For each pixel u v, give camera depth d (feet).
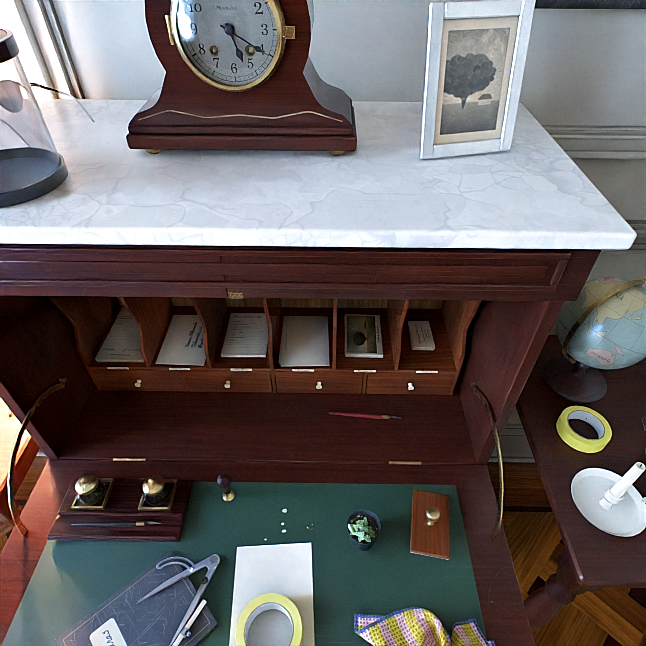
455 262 1.971
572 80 2.956
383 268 1.985
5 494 3.540
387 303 3.965
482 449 3.151
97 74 2.967
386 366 3.532
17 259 1.989
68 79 2.961
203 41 1.964
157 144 2.220
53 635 2.504
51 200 1.961
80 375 3.567
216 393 3.711
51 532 2.842
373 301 3.972
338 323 3.880
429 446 3.364
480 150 2.288
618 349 3.154
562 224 1.833
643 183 3.433
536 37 2.795
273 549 2.832
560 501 3.115
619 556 2.859
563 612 4.754
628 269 3.978
